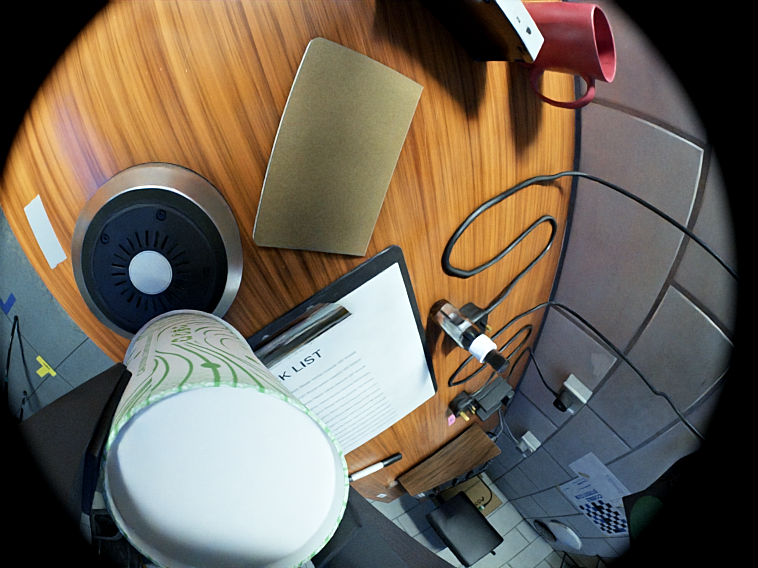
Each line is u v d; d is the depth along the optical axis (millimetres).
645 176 226
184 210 125
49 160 74
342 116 158
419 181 217
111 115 89
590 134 282
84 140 85
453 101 191
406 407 415
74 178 92
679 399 237
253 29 105
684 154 144
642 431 342
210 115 124
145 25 69
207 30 92
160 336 76
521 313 478
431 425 549
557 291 517
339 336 256
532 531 1220
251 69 120
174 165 124
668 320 259
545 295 511
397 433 476
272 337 217
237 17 96
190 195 125
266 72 125
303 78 133
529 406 812
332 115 155
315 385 277
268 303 207
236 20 97
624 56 147
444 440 699
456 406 505
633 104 184
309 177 170
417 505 1701
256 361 74
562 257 466
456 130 207
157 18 70
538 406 759
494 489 1612
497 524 1382
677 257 218
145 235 119
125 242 114
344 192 187
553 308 550
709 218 138
